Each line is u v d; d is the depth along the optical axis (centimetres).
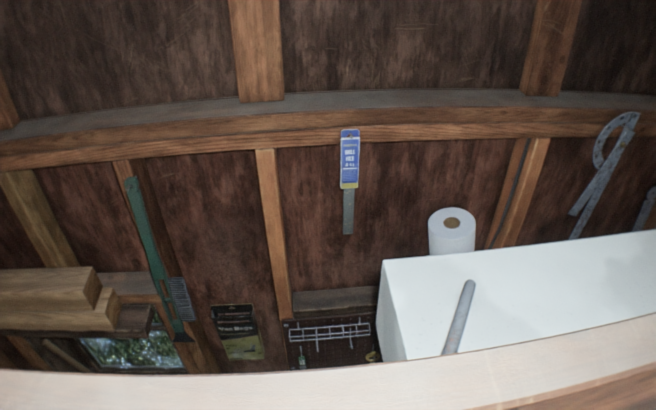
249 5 67.4
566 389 19.2
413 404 19.1
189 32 72.4
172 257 103.5
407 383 20.0
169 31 71.7
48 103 76.6
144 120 74.8
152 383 19.7
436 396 19.4
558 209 111.3
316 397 19.5
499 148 96.1
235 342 127.8
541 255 46.4
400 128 80.1
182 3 68.8
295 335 118.5
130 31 70.5
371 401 19.3
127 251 104.6
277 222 91.9
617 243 47.6
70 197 91.9
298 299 118.0
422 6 73.8
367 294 119.4
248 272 113.6
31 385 18.8
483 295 42.0
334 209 102.6
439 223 101.8
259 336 129.7
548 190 106.3
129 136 74.8
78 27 68.2
